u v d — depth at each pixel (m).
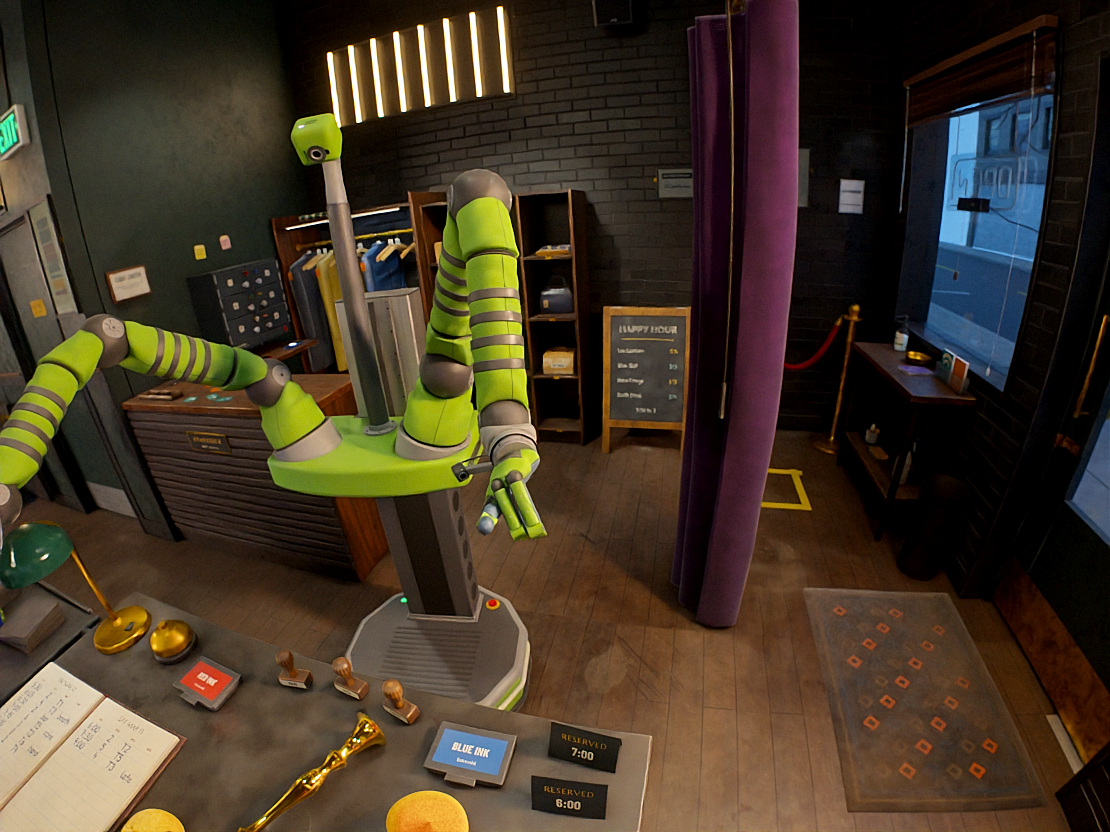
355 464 1.064
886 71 2.147
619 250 3.085
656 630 1.844
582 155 2.869
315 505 2.038
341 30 2.809
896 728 1.280
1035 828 0.859
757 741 1.354
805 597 1.890
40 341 2.309
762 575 2.049
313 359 3.508
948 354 1.853
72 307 1.924
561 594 2.078
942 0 1.543
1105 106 0.858
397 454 1.093
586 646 1.806
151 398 2.137
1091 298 1.107
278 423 1.080
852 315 2.651
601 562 2.248
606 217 3.010
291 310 3.370
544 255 2.840
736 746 1.351
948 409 1.776
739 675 1.599
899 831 0.993
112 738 0.545
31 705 0.567
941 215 2.220
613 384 3.094
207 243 2.625
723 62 1.040
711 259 1.292
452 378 0.999
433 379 1.000
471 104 2.869
